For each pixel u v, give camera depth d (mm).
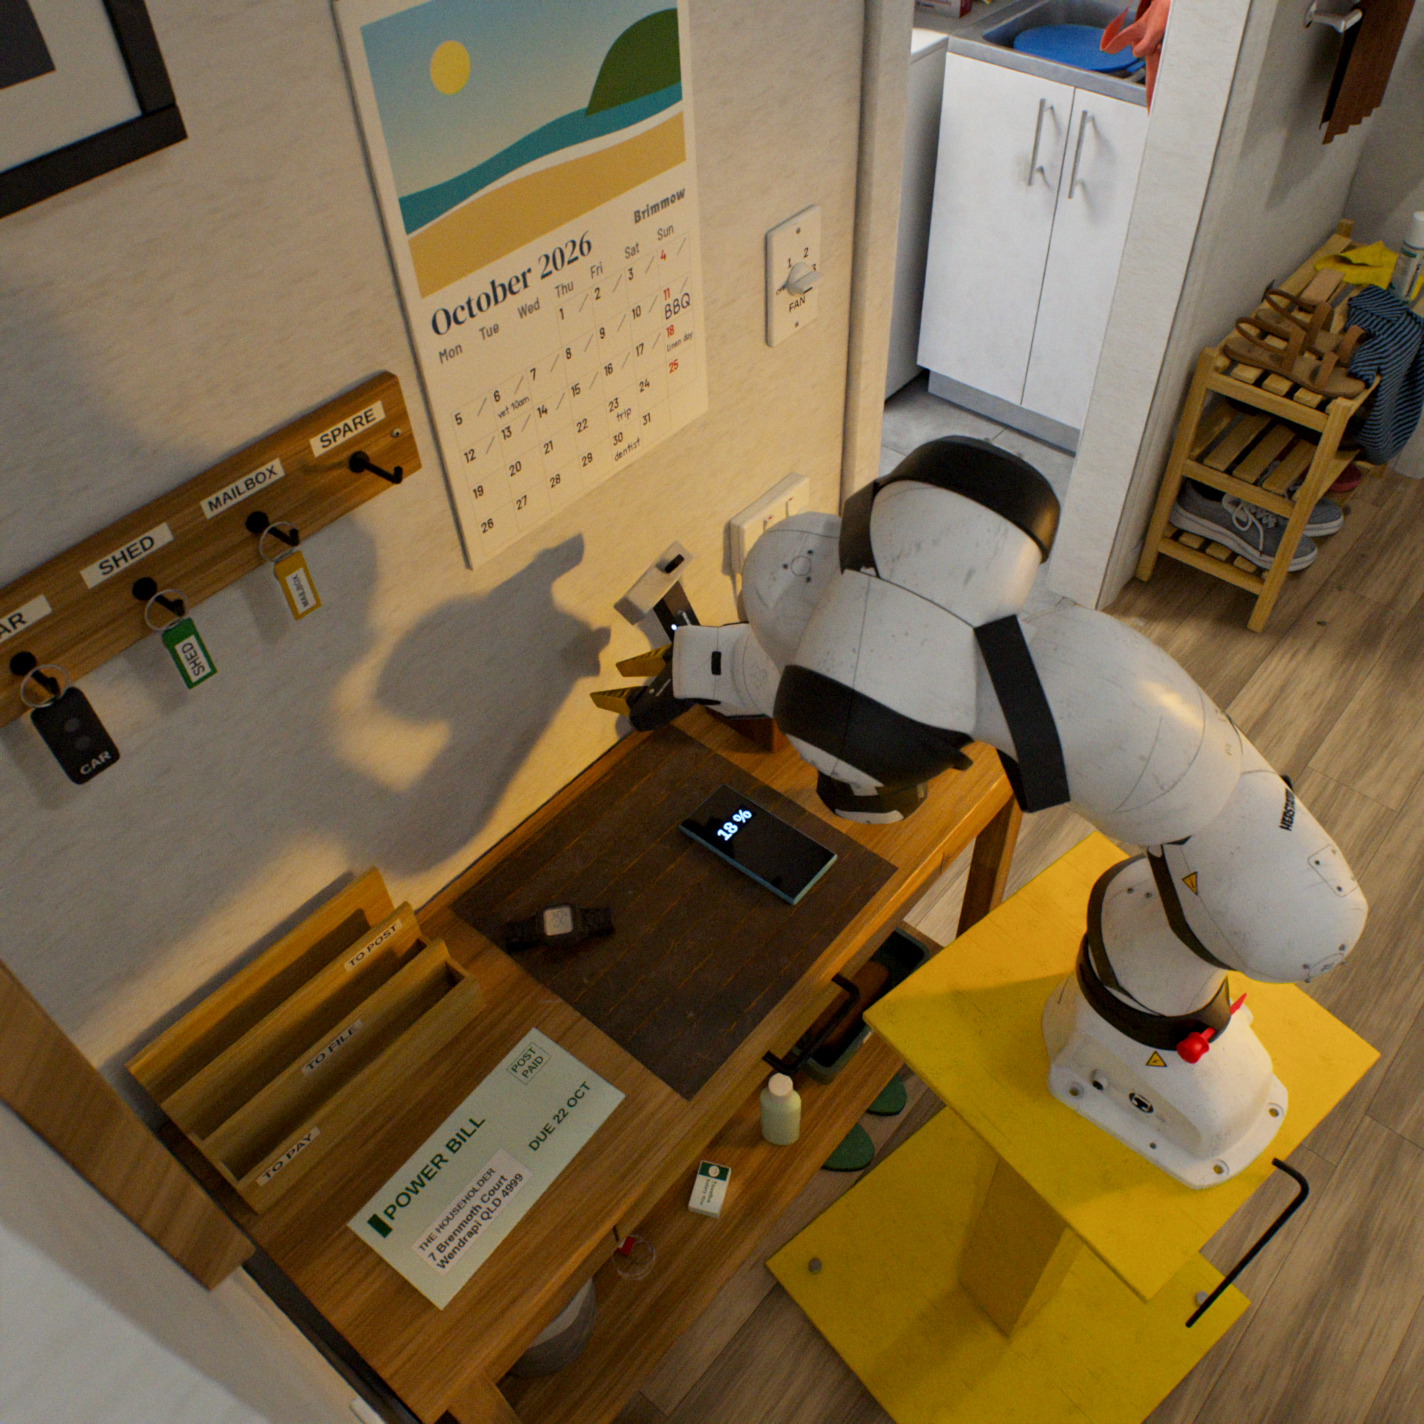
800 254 1164
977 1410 1599
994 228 2687
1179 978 960
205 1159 1044
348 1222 1006
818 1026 1714
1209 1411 1596
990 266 2751
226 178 707
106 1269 242
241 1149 1009
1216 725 748
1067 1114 1101
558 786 1301
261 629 890
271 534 812
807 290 1163
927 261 2855
